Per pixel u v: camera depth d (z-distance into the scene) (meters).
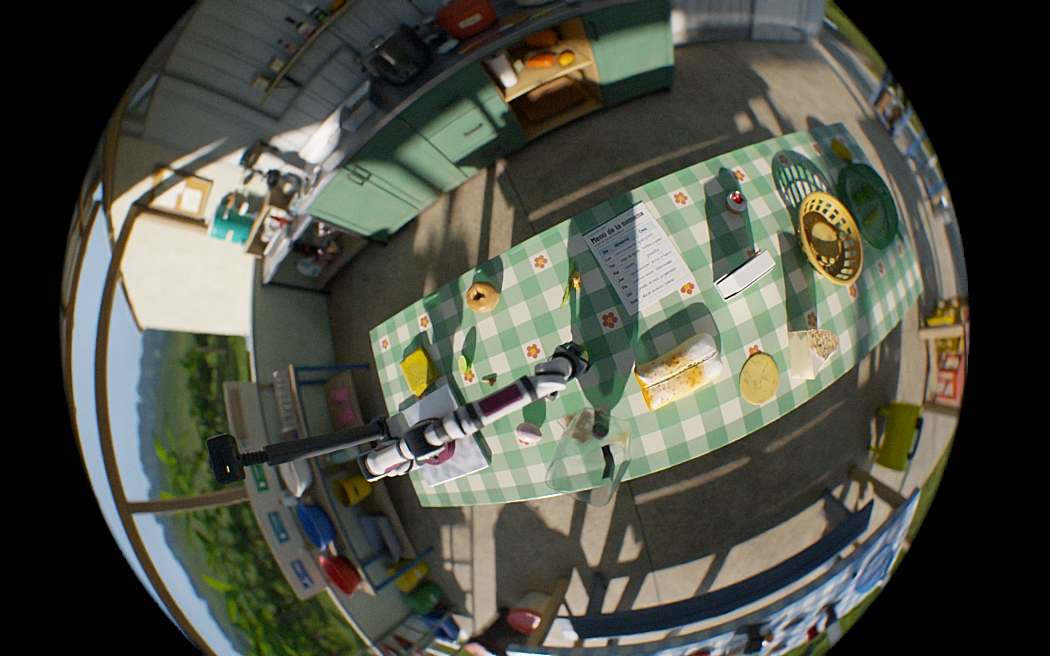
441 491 0.906
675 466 1.212
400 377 1.015
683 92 1.269
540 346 0.802
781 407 0.500
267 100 0.859
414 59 0.900
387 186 1.550
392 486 1.999
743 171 0.572
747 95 1.046
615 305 0.725
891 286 0.281
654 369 0.630
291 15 0.415
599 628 0.828
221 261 1.792
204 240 1.423
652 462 0.642
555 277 0.799
